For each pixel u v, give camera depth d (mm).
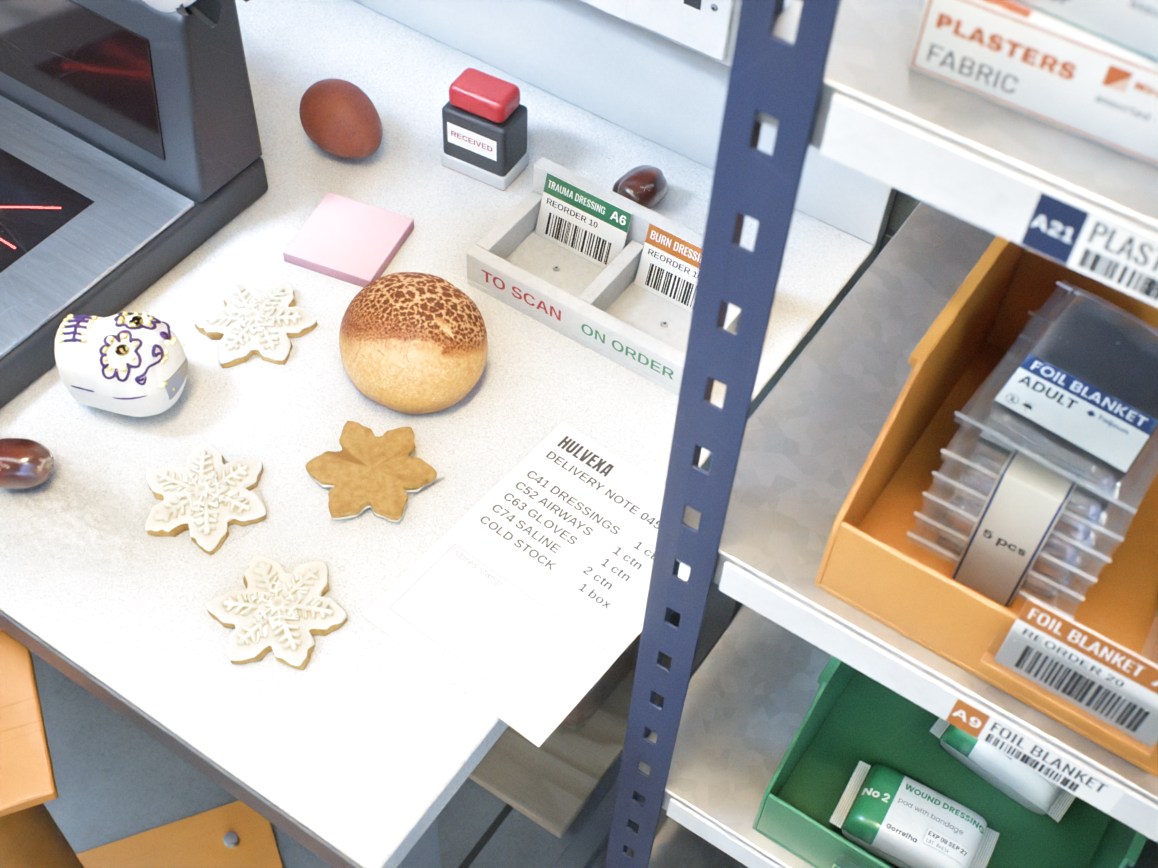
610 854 1103
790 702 1014
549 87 1249
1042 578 693
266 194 1163
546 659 913
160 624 919
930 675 695
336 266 1103
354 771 863
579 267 1119
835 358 814
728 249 571
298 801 850
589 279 1112
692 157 1205
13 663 996
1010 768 949
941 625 681
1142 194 462
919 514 713
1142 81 452
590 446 1018
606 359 1070
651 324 1086
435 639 918
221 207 1119
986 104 487
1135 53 448
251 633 904
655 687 868
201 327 1064
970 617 664
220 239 1130
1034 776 943
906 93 489
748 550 732
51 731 1837
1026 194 472
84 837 1754
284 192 1165
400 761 868
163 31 997
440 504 984
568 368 1064
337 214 1138
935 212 891
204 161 1074
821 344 820
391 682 900
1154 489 761
